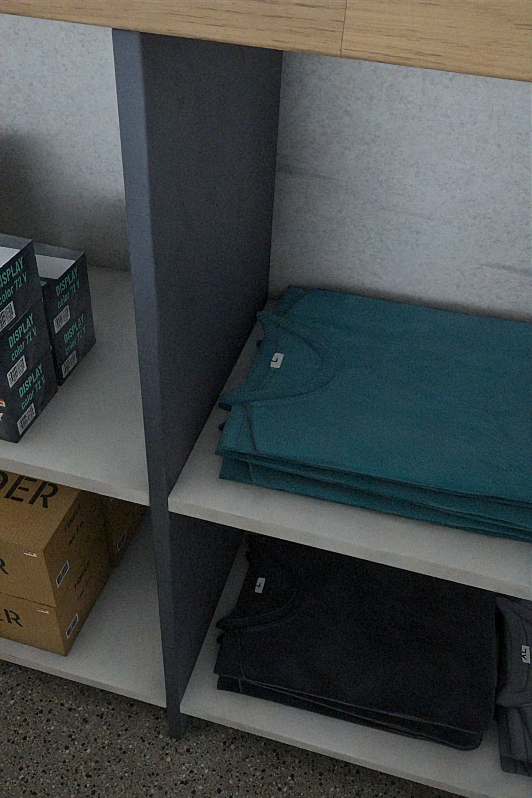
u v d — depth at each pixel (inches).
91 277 35.79
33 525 31.84
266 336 29.44
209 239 23.52
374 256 32.36
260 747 37.26
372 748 33.71
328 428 25.07
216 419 28.28
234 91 22.81
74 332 29.43
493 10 13.31
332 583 38.29
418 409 26.28
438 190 29.73
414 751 33.70
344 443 24.46
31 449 26.52
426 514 24.31
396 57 14.24
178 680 33.36
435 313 30.95
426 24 13.74
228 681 35.43
